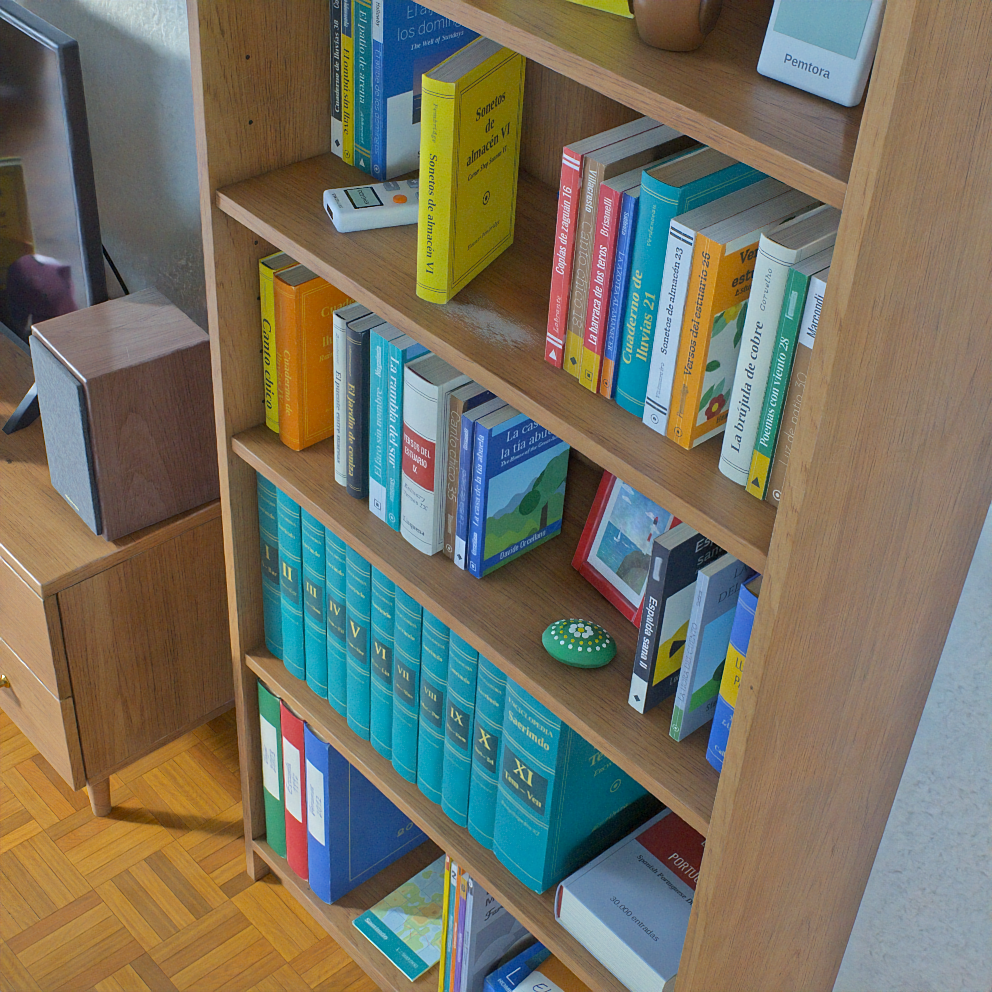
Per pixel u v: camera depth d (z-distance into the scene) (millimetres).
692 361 1149
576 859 1622
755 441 1129
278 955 2030
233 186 1481
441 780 1664
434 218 1287
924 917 1580
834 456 1040
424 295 1337
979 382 1147
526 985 1796
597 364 1229
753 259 1119
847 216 919
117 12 2083
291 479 1603
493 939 1808
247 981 1997
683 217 1110
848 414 1023
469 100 1244
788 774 1284
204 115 1424
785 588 1093
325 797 1864
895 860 1579
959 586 1342
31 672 1986
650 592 1293
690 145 1199
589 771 1538
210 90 1414
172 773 2259
